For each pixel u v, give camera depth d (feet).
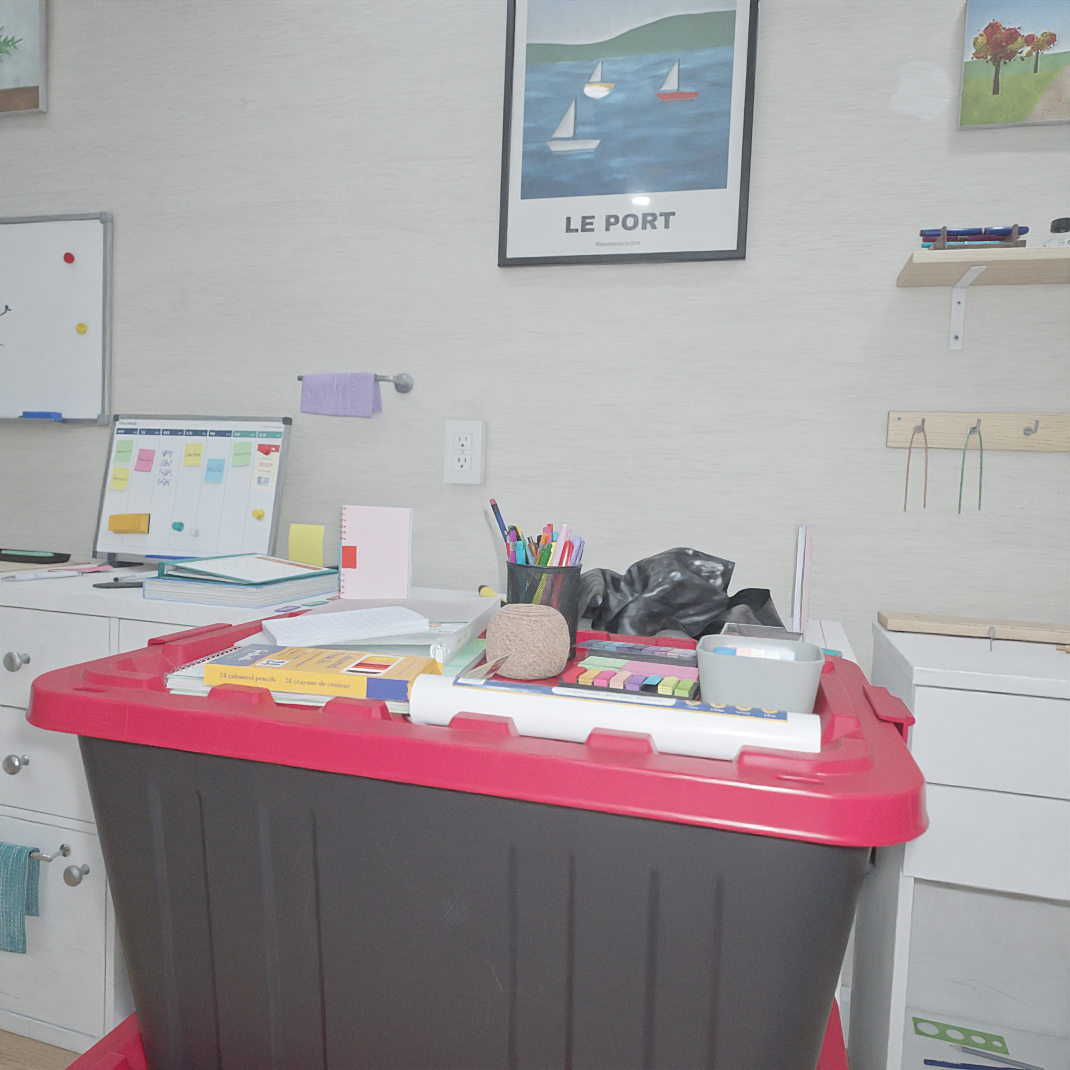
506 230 4.951
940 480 4.421
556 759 1.770
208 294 5.570
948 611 4.439
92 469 5.884
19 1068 4.212
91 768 2.242
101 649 4.191
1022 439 4.268
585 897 1.896
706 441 4.738
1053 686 3.164
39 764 4.345
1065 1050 4.202
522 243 4.949
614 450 4.882
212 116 5.503
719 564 3.919
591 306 4.881
